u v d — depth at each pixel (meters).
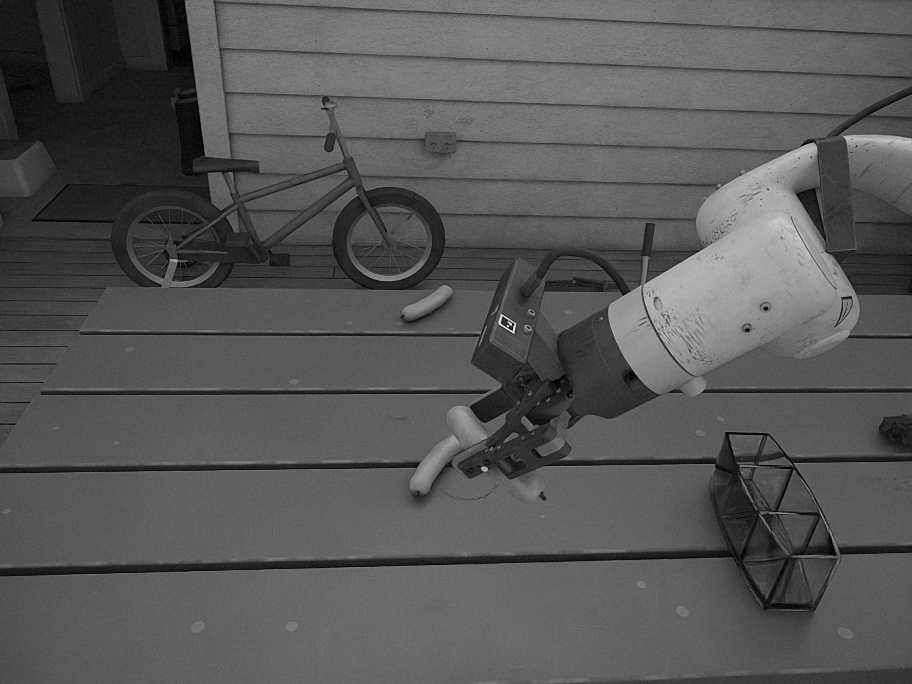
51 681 0.629
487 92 2.740
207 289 1.209
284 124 2.744
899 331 1.221
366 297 1.216
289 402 0.970
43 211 3.117
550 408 0.535
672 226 3.108
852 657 0.693
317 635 0.681
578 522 0.819
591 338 0.520
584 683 0.660
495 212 2.998
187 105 3.370
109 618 0.684
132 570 0.743
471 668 0.662
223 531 0.779
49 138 3.912
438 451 0.868
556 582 0.748
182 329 1.104
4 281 2.622
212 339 1.085
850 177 0.561
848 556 0.799
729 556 0.806
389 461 0.887
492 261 2.978
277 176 2.857
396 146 2.830
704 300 0.472
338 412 0.958
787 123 2.906
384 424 0.943
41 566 0.731
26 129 4.013
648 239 2.249
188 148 3.487
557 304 1.233
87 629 0.673
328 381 1.014
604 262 0.557
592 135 2.861
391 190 2.500
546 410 0.537
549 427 0.512
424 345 1.104
